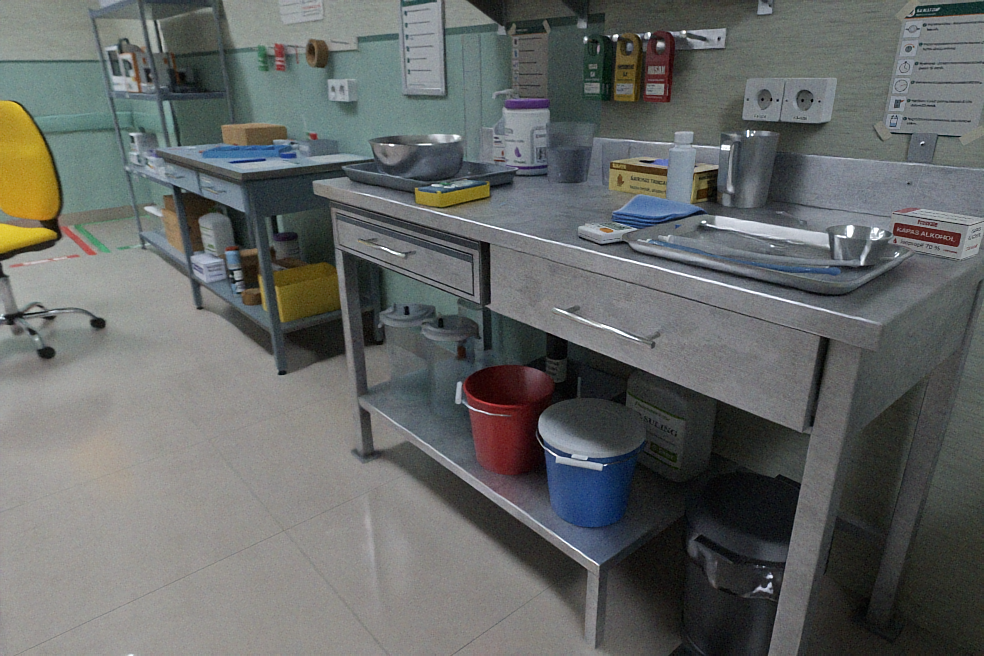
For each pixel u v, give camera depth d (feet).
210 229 12.068
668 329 3.085
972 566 4.113
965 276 2.861
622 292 3.246
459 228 4.098
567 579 4.936
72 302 11.204
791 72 4.193
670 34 4.667
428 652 4.336
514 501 4.686
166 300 11.224
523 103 5.376
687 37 4.426
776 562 3.581
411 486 6.075
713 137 4.724
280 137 9.990
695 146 4.746
